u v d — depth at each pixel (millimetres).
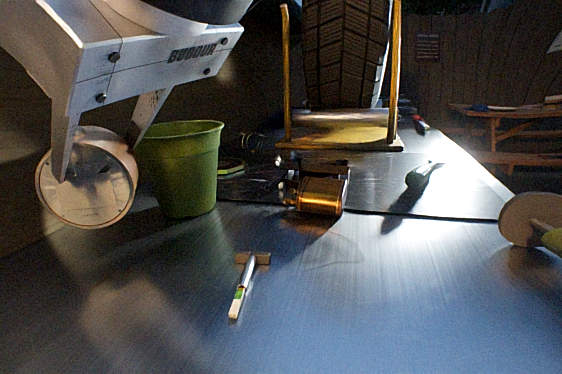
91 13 129
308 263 274
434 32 3372
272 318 213
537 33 3133
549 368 169
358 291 236
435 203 381
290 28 1203
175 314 219
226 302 230
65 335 195
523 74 3249
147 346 189
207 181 368
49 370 173
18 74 296
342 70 639
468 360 166
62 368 172
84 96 143
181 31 156
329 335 196
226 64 798
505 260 255
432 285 235
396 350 178
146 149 329
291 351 185
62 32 117
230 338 197
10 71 291
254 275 260
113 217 280
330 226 339
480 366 163
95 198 266
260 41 1048
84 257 294
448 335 184
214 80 738
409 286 237
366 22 552
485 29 3205
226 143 817
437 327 192
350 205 387
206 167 359
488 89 3394
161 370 171
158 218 378
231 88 837
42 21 120
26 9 121
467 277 239
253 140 844
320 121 750
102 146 249
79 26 120
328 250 293
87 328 201
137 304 229
